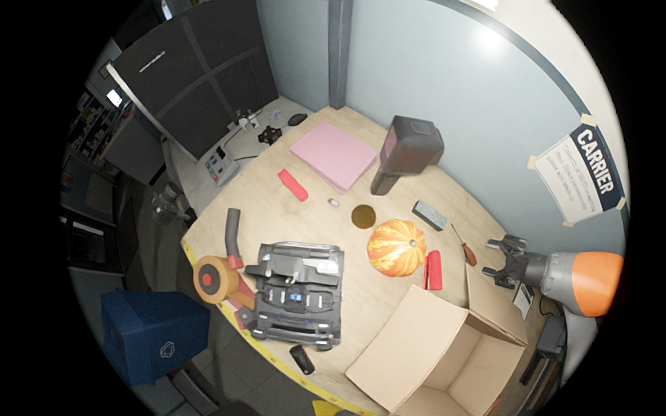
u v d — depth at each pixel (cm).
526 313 26.9
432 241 37.2
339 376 23.9
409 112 40.1
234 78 47.7
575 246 15.4
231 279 27.3
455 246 36.9
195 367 60.9
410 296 23.3
